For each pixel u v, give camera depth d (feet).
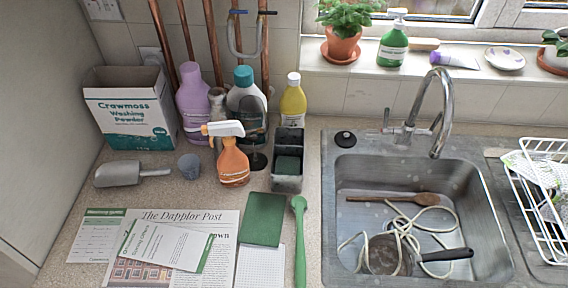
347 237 3.521
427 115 3.749
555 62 3.303
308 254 2.822
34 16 2.541
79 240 2.884
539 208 3.114
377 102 3.660
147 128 3.257
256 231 2.902
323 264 2.756
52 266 2.746
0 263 2.543
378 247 3.436
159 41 3.039
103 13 3.060
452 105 2.470
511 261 2.795
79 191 3.191
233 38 3.201
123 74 3.185
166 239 2.862
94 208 3.074
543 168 2.967
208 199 3.145
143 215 3.014
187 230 2.915
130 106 3.052
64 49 2.884
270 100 3.736
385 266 3.314
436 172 3.608
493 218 3.074
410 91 3.523
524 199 3.173
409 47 3.514
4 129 2.333
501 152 3.508
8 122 2.362
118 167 3.289
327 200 3.135
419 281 2.678
